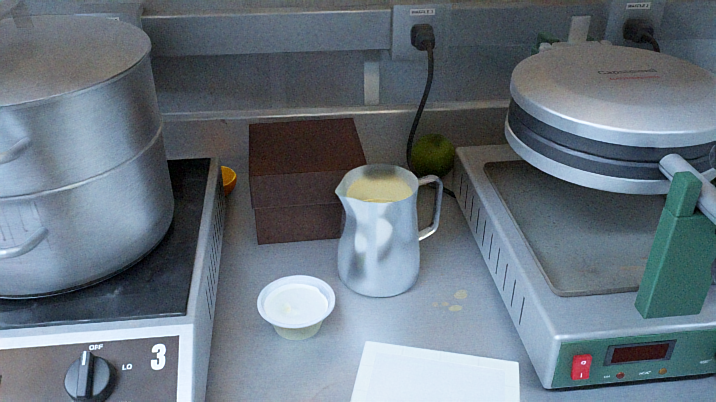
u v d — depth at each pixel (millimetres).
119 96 599
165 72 974
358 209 739
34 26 671
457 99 1046
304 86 1008
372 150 1052
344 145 895
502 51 1010
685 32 992
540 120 659
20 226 590
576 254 721
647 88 657
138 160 645
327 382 680
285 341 731
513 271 719
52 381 580
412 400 625
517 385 641
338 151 880
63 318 614
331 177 841
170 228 740
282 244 886
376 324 754
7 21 698
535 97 666
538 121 665
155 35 914
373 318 763
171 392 581
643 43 975
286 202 851
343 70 1000
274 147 890
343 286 812
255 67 984
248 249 877
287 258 860
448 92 1038
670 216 577
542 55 749
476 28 956
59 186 585
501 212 793
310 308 732
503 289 757
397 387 639
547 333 631
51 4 906
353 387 675
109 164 611
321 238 893
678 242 585
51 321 610
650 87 659
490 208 801
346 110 1018
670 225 578
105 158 605
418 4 911
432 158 985
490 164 883
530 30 966
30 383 578
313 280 761
